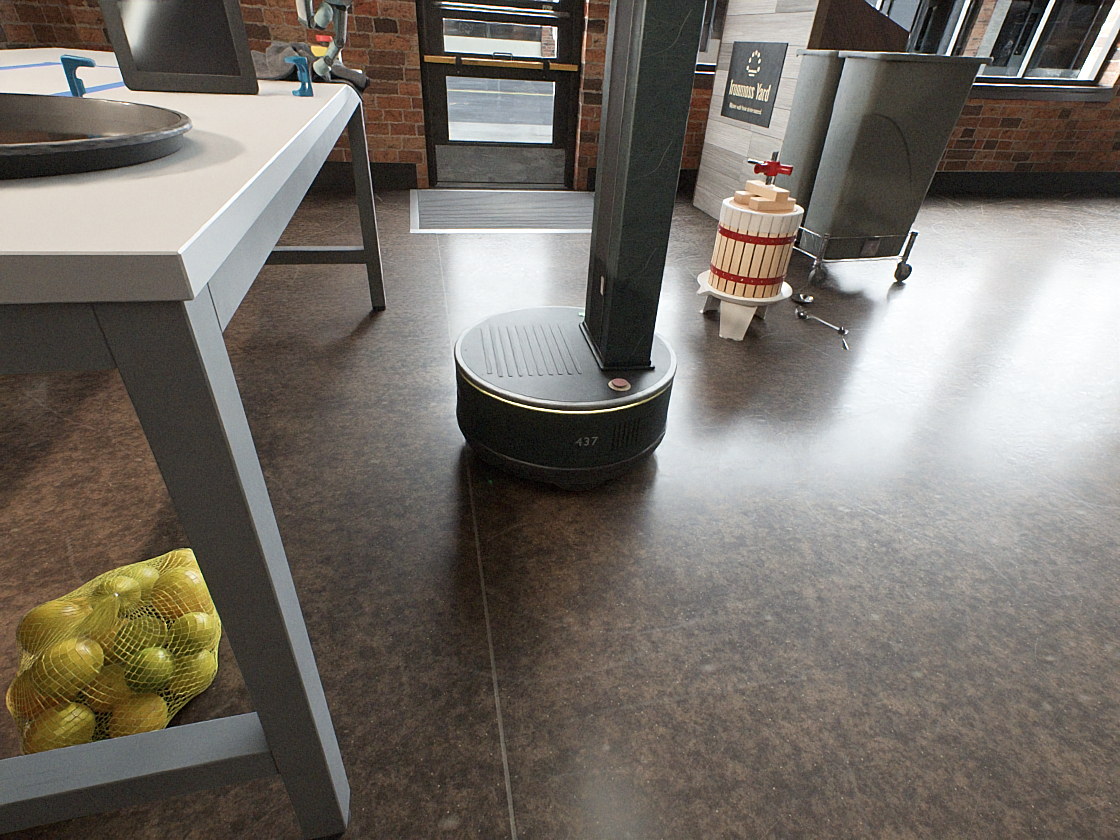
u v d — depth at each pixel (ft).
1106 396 6.134
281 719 1.924
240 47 3.206
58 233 1.125
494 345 4.513
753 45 10.025
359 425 4.934
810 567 3.852
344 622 3.296
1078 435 5.451
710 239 10.442
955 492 4.622
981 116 14.432
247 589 1.595
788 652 3.295
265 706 1.872
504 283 7.997
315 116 2.771
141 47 3.023
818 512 4.322
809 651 3.310
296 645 1.806
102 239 1.113
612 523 4.094
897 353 6.764
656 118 3.425
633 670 3.142
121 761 1.956
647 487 4.452
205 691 2.926
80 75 3.509
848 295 8.339
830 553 3.971
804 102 8.357
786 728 2.927
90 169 1.540
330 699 2.920
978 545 4.127
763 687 3.105
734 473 4.663
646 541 3.964
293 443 4.672
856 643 3.375
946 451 5.104
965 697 3.136
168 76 3.095
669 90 3.357
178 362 1.223
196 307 1.226
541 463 4.124
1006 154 15.139
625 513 4.189
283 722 1.935
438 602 3.444
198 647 2.795
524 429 4.004
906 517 4.333
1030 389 6.177
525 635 3.287
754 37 10.016
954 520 4.337
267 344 6.078
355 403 5.220
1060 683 3.247
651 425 4.281
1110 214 13.836
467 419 4.373
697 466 4.714
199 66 3.150
